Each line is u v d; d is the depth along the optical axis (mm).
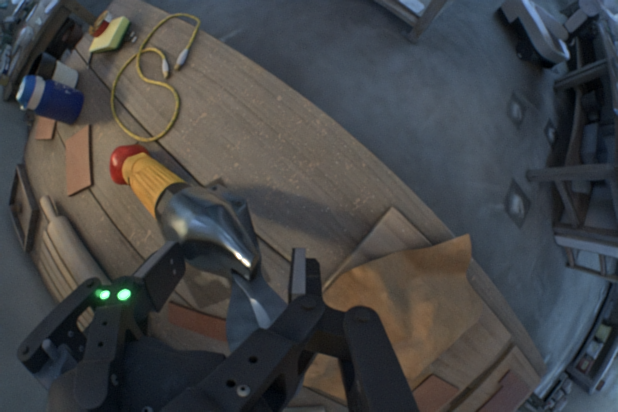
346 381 65
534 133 1124
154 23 290
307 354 76
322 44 1103
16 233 301
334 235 311
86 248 312
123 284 75
